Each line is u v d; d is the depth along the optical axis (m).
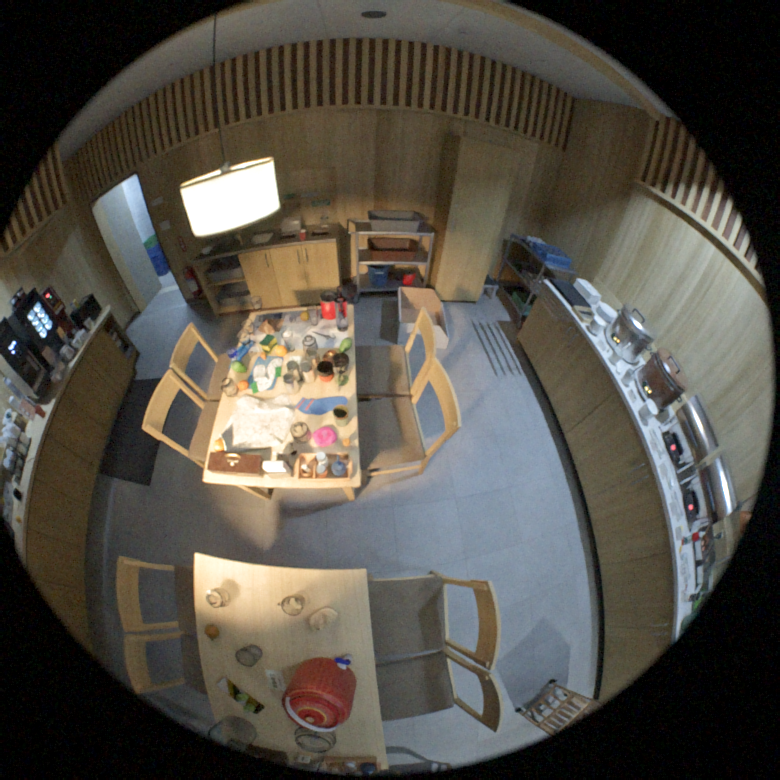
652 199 0.835
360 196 2.267
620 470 1.125
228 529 1.392
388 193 2.257
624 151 0.842
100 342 1.578
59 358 1.136
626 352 1.268
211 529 1.369
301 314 1.558
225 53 0.562
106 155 0.901
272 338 1.388
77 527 0.881
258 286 2.468
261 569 0.748
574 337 1.637
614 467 1.186
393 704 0.490
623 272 1.454
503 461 1.772
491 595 0.643
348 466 1.007
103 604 0.625
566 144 1.484
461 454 1.817
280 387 1.284
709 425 0.552
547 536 1.373
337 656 0.544
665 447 0.871
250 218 0.574
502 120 1.436
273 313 1.656
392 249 2.726
